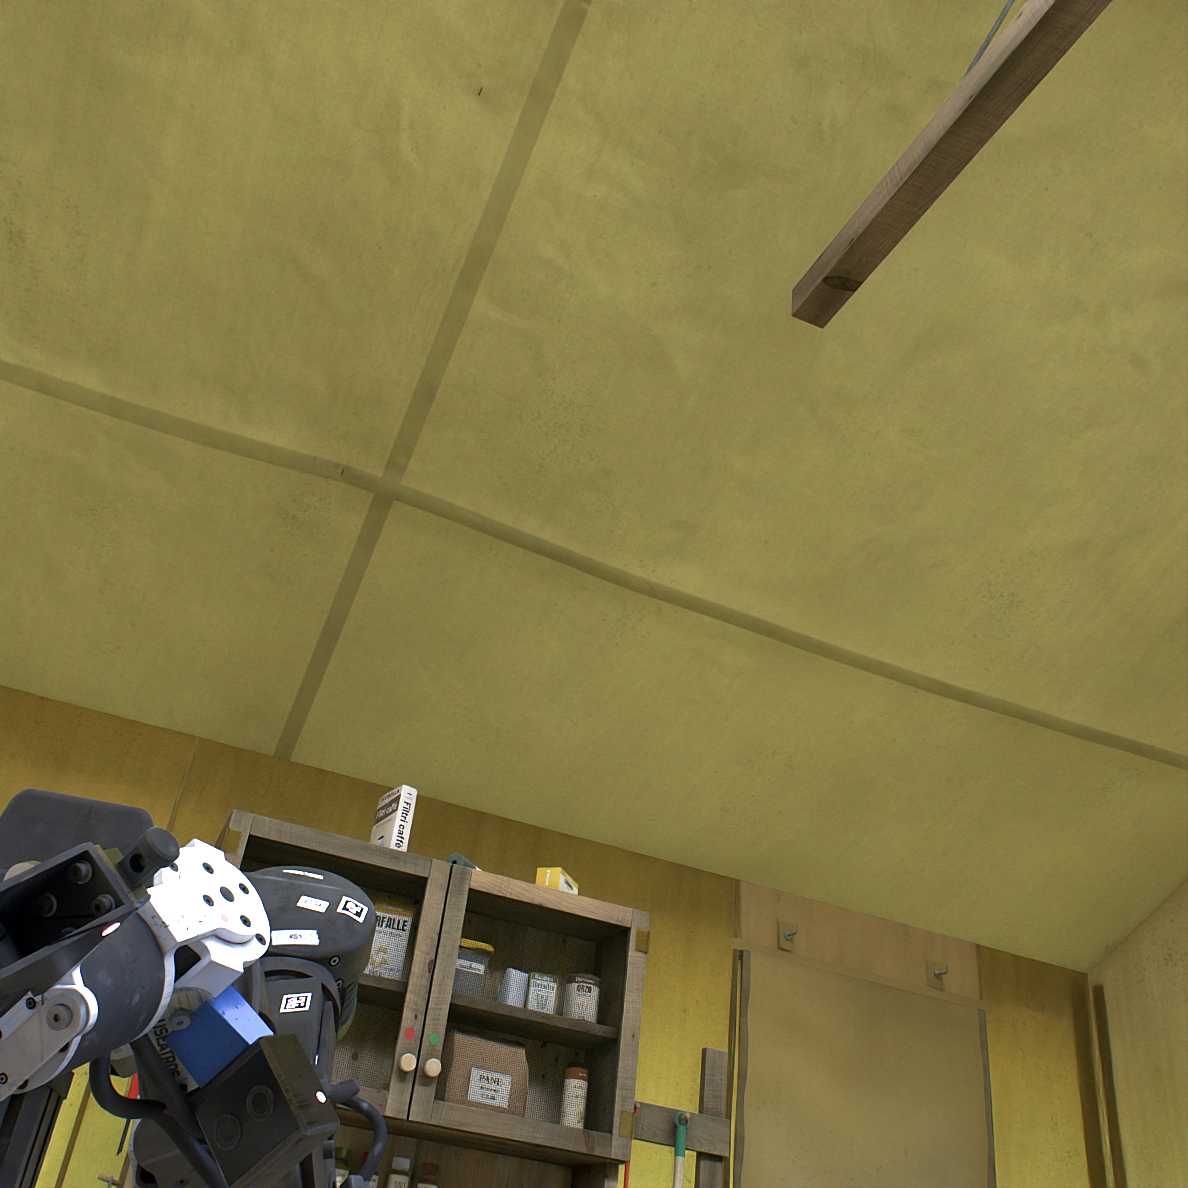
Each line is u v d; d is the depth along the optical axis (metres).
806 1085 3.087
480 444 2.470
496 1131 2.477
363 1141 2.598
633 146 2.126
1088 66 2.063
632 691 2.877
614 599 2.702
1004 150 2.137
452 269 2.246
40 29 1.947
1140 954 3.491
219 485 2.486
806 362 2.362
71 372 2.320
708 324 2.314
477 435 2.457
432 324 2.309
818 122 2.101
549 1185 2.707
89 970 0.405
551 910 2.818
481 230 2.207
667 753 3.010
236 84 2.018
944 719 2.958
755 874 3.317
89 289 2.219
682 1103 2.980
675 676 2.851
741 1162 2.947
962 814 3.192
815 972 3.262
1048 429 2.467
